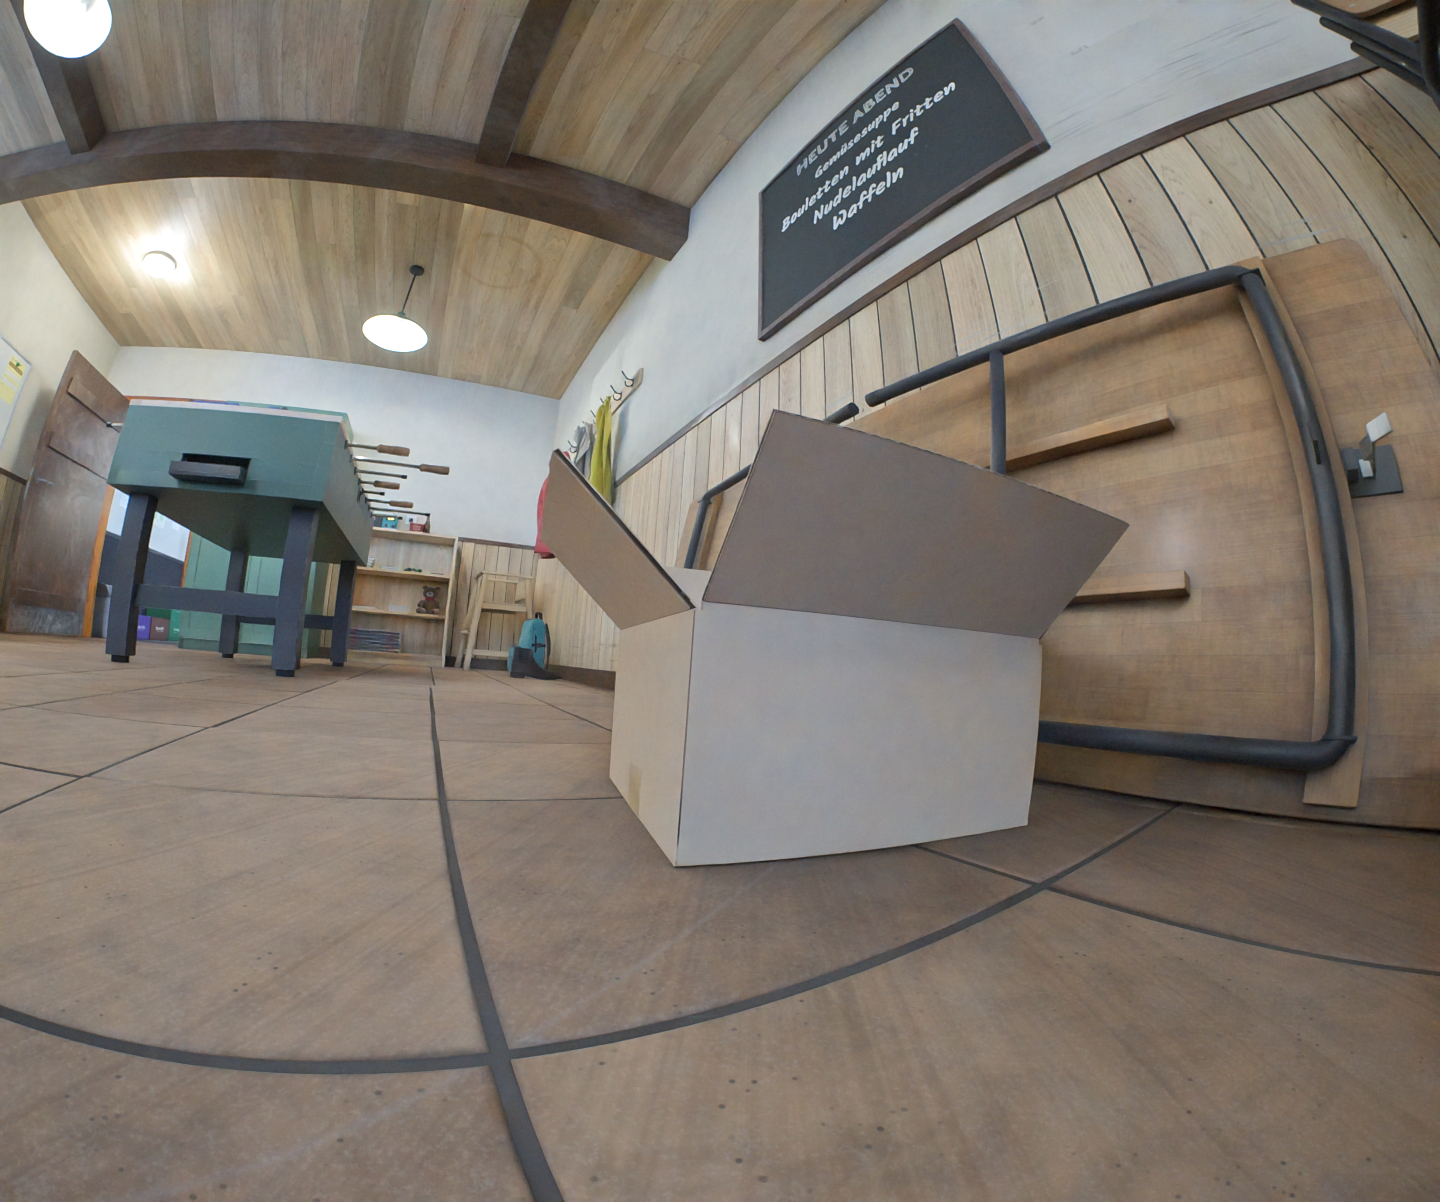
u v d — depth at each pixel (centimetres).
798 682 32.5
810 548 29.2
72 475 221.8
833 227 115.5
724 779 31.0
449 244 235.6
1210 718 39.8
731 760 31.1
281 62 89.1
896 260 98.5
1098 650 53.4
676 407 203.1
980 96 66.6
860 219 105.9
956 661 36.3
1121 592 49.8
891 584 32.2
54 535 214.6
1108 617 53.1
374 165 150.2
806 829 32.4
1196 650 42.7
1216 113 26.8
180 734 47.1
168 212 152.3
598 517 32.0
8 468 173.2
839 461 25.3
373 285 264.4
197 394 300.3
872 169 100.4
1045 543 31.3
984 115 67.5
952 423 82.9
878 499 27.3
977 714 36.7
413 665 357.7
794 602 32.1
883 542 29.6
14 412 163.3
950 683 36.0
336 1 67.3
